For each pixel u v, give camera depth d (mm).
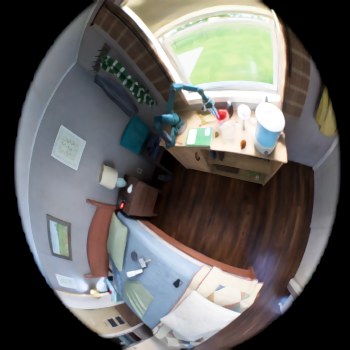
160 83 736
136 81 817
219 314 259
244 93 608
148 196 1467
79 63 501
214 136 810
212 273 582
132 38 367
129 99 1090
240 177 1154
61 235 563
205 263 826
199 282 556
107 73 762
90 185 1054
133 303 673
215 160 1077
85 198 989
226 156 1025
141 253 920
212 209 1296
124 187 1371
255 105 638
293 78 178
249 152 623
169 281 673
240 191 1175
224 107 842
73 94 629
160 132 492
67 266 467
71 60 340
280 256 550
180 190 1635
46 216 386
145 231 1152
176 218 1513
